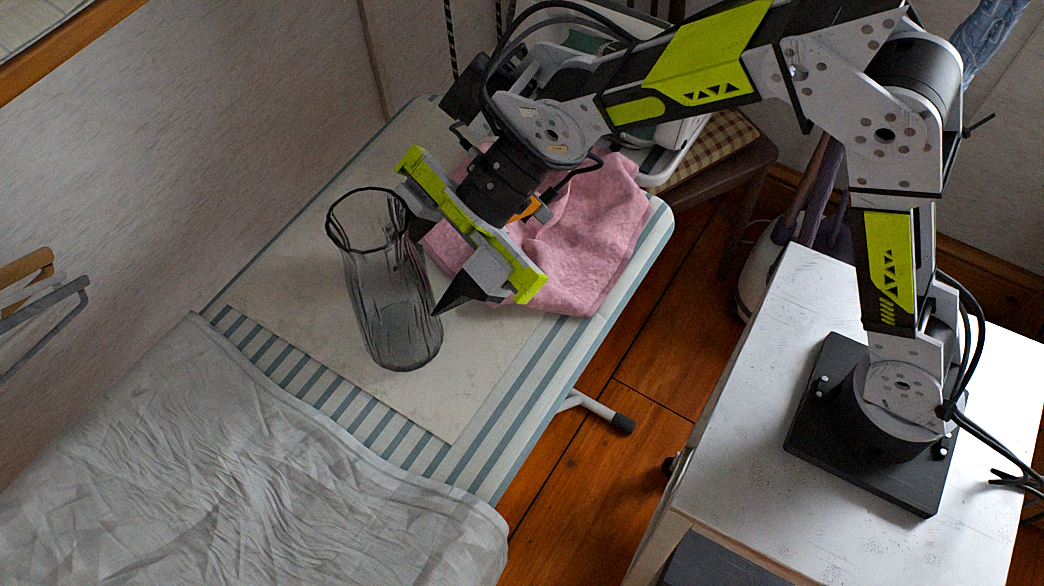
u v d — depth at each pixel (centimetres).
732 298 178.0
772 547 66.9
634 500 152.9
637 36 82.2
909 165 44.5
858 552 66.6
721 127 138.6
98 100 77.2
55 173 76.8
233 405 72.0
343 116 114.6
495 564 72.0
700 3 157.4
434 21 124.0
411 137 90.4
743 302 166.4
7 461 89.0
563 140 58.2
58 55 53.7
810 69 42.3
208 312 77.9
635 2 166.5
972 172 151.7
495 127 61.2
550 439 159.8
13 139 71.3
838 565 66.1
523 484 154.8
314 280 79.7
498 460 69.3
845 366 74.6
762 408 73.9
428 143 89.9
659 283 180.3
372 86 117.4
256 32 91.5
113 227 86.4
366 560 64.5
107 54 75.6
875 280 52.8
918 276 58.3
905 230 47.9
